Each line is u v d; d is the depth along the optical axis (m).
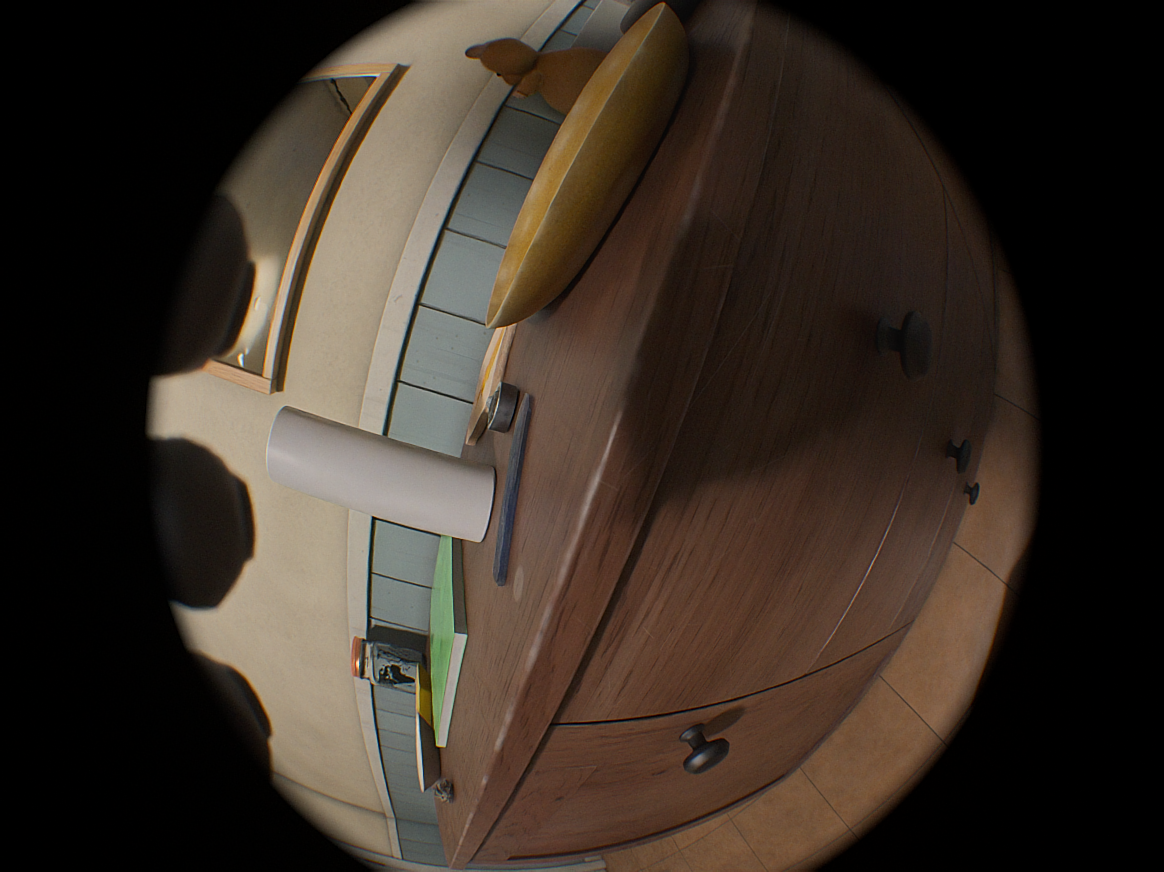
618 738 0.182
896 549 0.244
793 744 0.393
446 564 0.328
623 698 0.166
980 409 0.302
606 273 0.138
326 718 0.587
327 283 0.386
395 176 0.370
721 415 0.130
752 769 0.361
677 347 0.103
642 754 0.201
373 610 0.546
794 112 0.099
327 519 0.482
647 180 0.123
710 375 0.123
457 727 0.225
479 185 0.412
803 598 0.194
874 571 0.234
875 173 0.121
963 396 0.242
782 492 0.154
